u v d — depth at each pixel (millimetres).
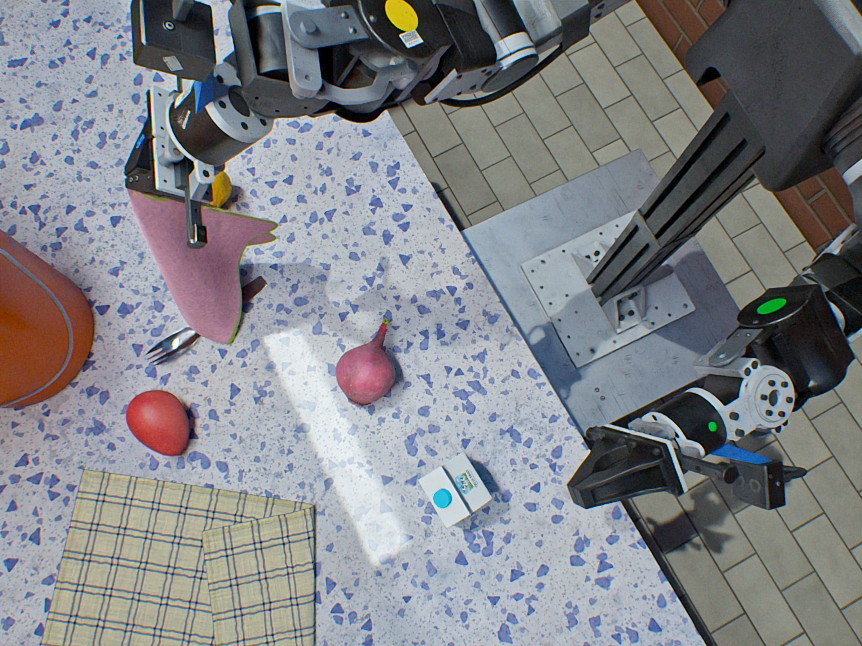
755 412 531
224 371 796
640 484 505
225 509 756
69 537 753
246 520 753
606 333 1117
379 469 765
